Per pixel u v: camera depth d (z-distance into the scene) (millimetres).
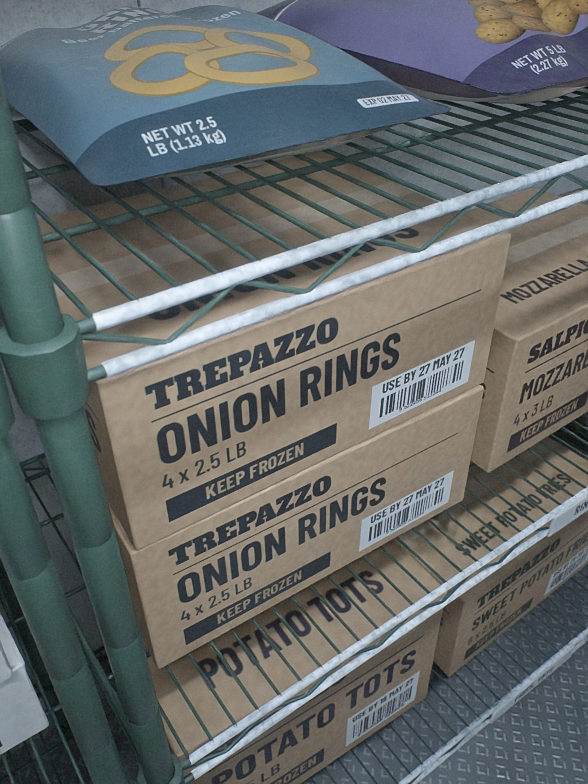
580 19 549
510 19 530
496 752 1184
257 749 862
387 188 728
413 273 583
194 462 545
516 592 1119
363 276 424
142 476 521
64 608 412
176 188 736
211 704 811
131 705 499
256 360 528
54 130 410
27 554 368
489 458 857
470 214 1021
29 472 938
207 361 502
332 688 891
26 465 930
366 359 602
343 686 905
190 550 597
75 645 431
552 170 484
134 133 377
